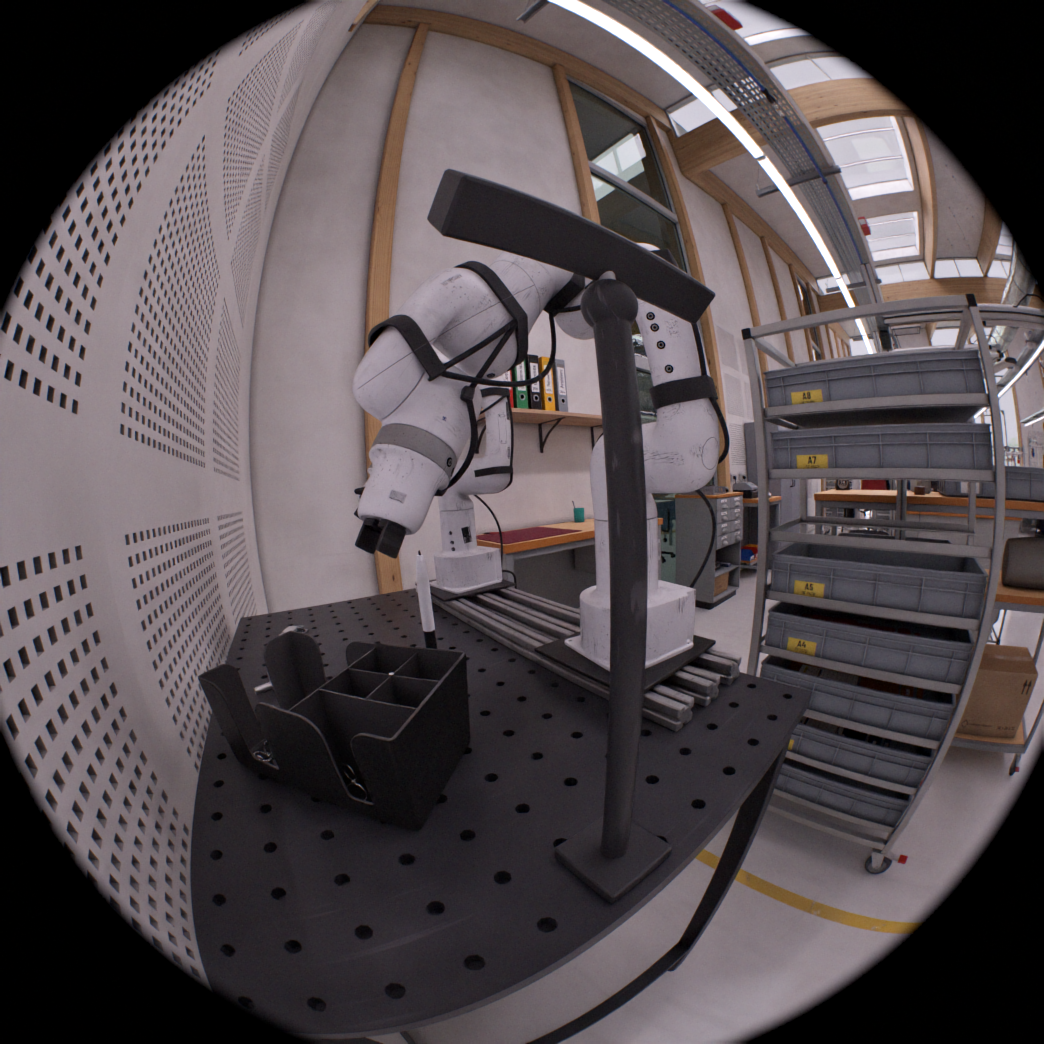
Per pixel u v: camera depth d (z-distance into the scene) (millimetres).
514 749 339
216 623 609
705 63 705
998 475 338
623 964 487
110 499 233
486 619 650
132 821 118
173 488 443
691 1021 233
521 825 237
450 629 689
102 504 215
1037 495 422
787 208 4604
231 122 267
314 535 1688
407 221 1783
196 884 112
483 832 230
